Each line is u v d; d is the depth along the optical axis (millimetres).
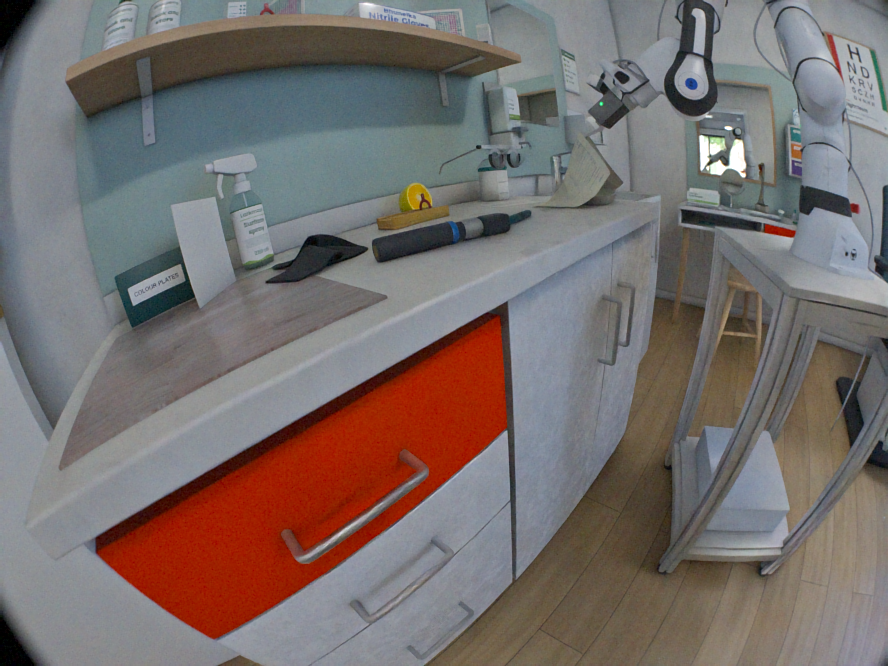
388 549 309
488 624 642
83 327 345
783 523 521
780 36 236
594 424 719
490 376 363
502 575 586
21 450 146
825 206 318
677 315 1980
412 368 278
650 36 1414
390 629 351
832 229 316
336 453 239
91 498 87
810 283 301
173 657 325
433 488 338
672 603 571
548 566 775
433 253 390
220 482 171
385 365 232
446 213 703
